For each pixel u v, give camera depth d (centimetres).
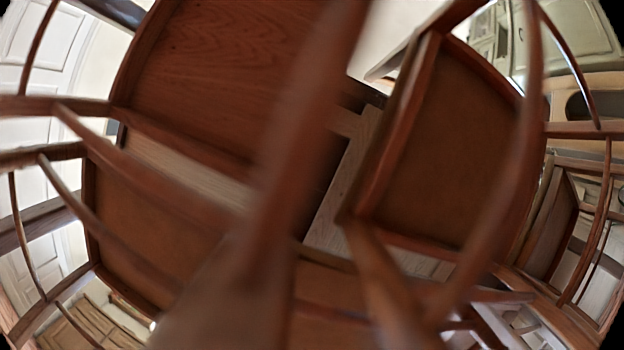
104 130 110.2
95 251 33.0
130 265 15.4
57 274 69.3
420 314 10.1
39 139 49.6
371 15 5.9
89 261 31.5
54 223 24.8
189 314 5.3
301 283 33.4
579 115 37.3
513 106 27.2
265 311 6.9
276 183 6.8
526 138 6.7
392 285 13.1
